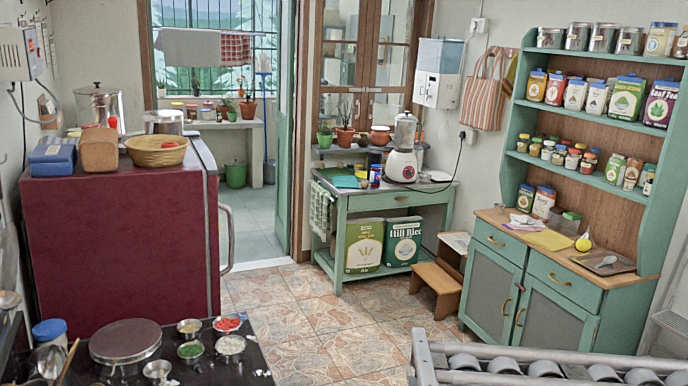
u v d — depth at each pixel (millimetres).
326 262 3521
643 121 1986
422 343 1583
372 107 3644
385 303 3234
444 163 3547
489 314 2696
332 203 3223
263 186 5378
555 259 2218
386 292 3369
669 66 2007
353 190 3068
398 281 3525
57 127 2056
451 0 3322
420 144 3638
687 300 2029
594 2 2319
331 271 3373
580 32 2223
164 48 4317
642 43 2016
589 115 2174
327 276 3536
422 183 3292
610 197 2305
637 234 2194
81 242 1492
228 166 5158
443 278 3153
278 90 3739
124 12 2719
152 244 1583
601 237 2367
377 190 3114
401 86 3692
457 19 3279
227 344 1473
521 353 1612
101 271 1545
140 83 2869
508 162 2694
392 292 3374
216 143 5273
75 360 1420
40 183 1394
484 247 2677
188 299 1697
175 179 1544
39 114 2014
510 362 1557
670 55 1999
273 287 3346
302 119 3338
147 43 2808
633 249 2218
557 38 2347
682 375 1549
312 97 3316
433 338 2896
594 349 2101
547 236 2411
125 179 1484
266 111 5379
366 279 3527
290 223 3721
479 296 2764
